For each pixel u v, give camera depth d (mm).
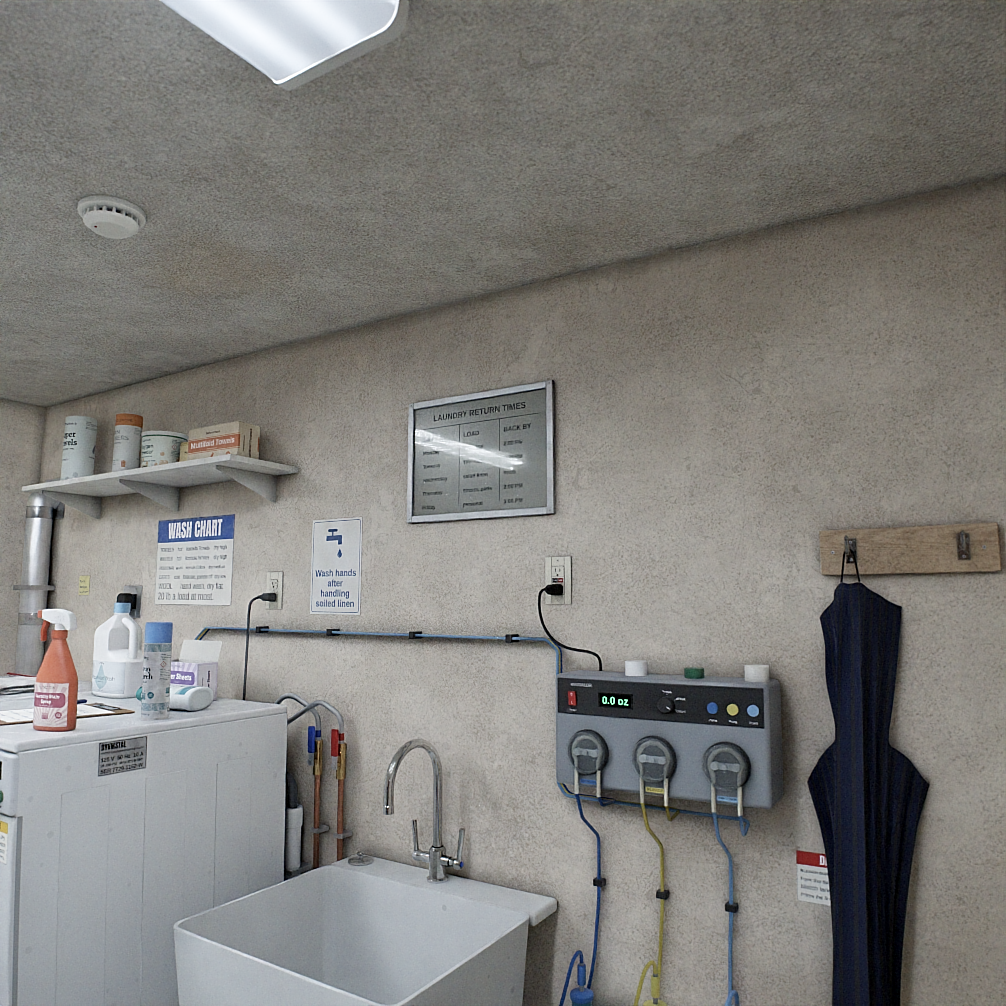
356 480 2237
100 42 1091
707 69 1166
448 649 1999
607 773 1611
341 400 2307
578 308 1913
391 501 2158
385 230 1700
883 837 1366
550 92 1227
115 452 2633
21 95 1203
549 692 1832
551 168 1452
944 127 1295
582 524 1838
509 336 2013
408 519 2100
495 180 1495
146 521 2760
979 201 1461
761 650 1587
